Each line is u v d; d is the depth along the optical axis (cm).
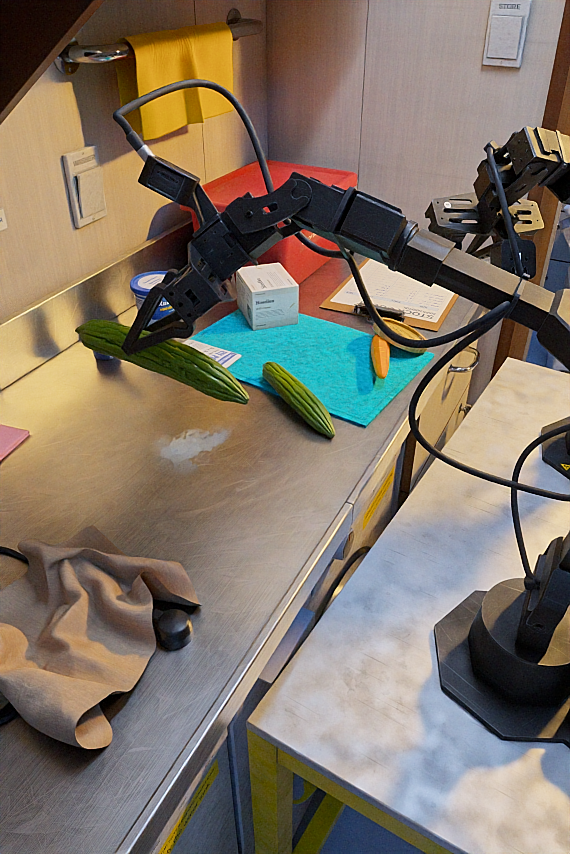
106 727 58.5
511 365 136.6
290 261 128.7
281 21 144.8
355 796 69.6
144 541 78.0
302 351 113.1
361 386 104.2
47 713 55.7
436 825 65.0
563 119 128.6
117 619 66.3
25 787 54.9
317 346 114.5
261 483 86.3
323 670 79.4
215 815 83.6
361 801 69.4
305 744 72.0
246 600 70.9
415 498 104.0
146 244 127.5
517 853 62.8
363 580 90.7
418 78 138.3
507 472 109.0
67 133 105.0
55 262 110.4
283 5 142.8
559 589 66.9
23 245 103.4
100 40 105.6
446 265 55.8
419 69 137.2
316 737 72.6
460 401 156.1
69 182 107.4
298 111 154.0
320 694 76.8
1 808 53.4
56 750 57.5
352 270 61.6
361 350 113.4
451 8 128.6
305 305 128.4
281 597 71.3
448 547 95.6
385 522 128.8
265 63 150.9
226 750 80.5
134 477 87.3
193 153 136.2
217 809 83.7
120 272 122.3
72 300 113.1
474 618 79.8
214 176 145.2
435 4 129.5
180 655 65.4
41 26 76.4
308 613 88.3
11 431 94.7
